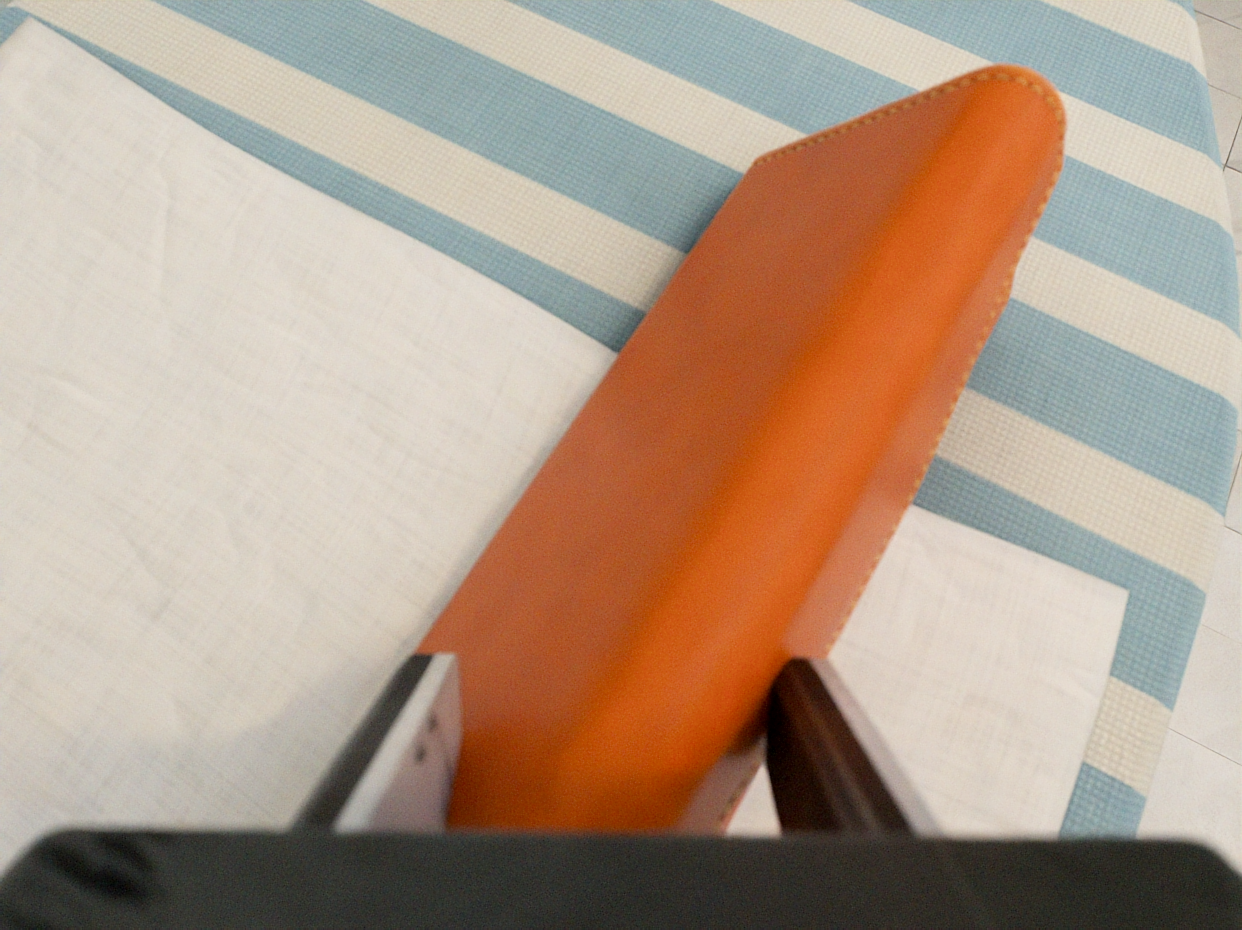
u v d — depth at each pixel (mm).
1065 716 176
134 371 194
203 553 181
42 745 168
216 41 225
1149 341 206
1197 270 213
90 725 169
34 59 221
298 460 188
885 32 235
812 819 98
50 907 55
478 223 210
